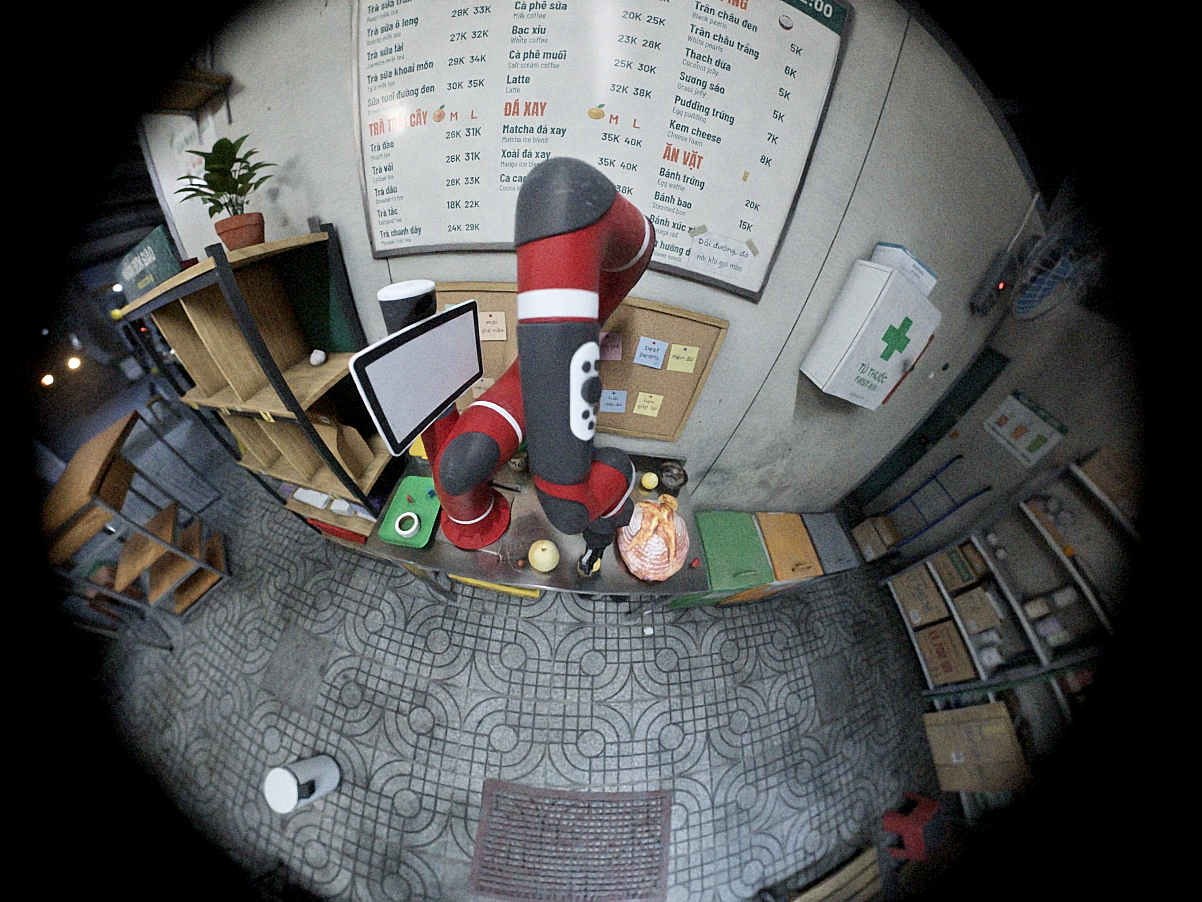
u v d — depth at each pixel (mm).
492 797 501
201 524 660
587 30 145
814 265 424
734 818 447
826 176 277
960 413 1016
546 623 1136
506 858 313
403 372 287
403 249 423
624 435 859
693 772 637
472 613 1099
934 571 924
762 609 1266
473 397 744
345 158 252
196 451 1113
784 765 598
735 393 718
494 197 374
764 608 1271
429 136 264
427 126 248
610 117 267
